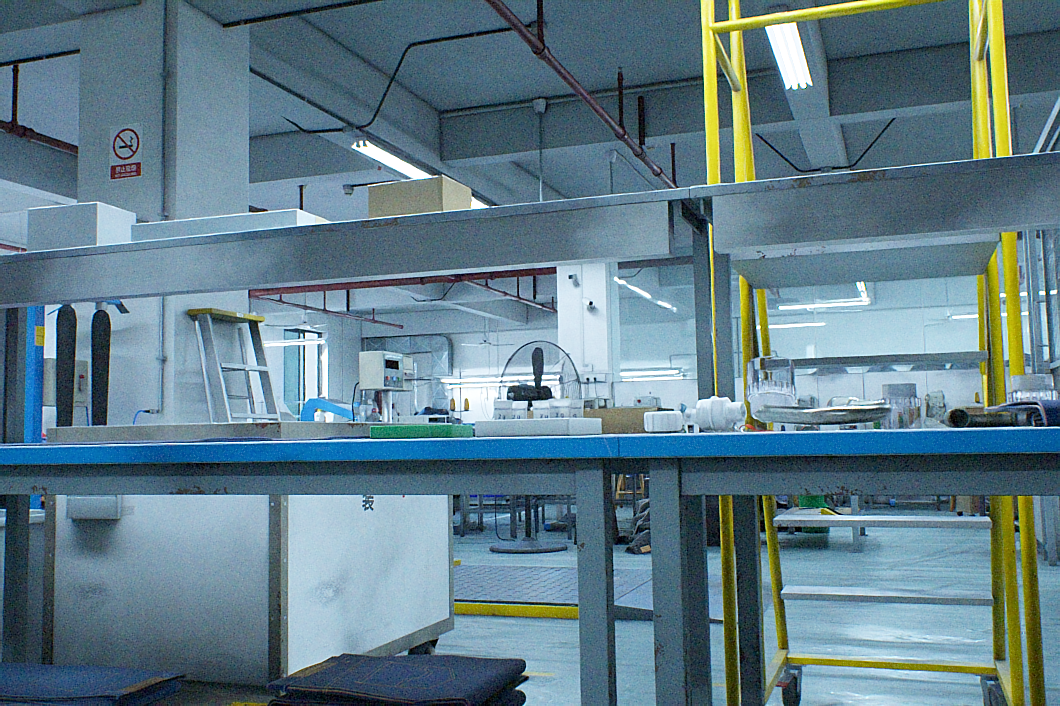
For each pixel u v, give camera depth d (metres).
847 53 7.487
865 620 4.380
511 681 1.936
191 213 5.166
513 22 5.311
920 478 1.260
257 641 2.585
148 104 5.160
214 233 2.277
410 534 3.260
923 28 7.046
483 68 7.650
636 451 1.339
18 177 9.094
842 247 2.205
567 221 1.982
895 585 5.343
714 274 2.081
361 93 7.370
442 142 8.619
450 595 3.512
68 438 2.829
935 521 2.726
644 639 4.066
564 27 6.910
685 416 12.127
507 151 8.415
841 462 1.292
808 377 11.696
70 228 2.465
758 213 1.862
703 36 2.323
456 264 2.053
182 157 5.121
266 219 2.240
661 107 8.011
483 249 2.036
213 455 1.555
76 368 4.895
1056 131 4.553
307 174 9.033
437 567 3.434
